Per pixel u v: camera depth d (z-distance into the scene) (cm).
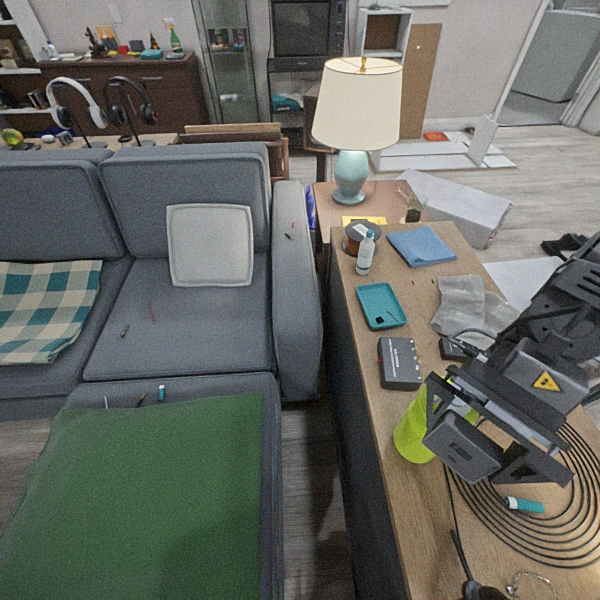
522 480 26.3
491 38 281.7
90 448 72.0
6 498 109.8
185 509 63.8
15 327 107.0
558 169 276.7
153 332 106.6
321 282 158.1
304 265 102.9
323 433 123.2
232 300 117.7
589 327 22.2
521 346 21.0
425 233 90.0
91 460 69.9
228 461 71.8
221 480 68.6
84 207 116.7
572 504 45.7
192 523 62.7
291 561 96.9
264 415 87.5
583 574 40.5
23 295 116.7
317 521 103.7
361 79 92.2
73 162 111.3
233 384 94.0
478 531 43.6
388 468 49.2
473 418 35.9
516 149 307.5
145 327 108.2
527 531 43.6
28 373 98.3
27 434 124.5
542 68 406.2
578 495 46.5
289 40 229.7
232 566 60.9
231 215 116.6
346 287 76.8
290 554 98.1
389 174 272.7
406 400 56.8
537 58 407.4
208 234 115.9
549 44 391.5
